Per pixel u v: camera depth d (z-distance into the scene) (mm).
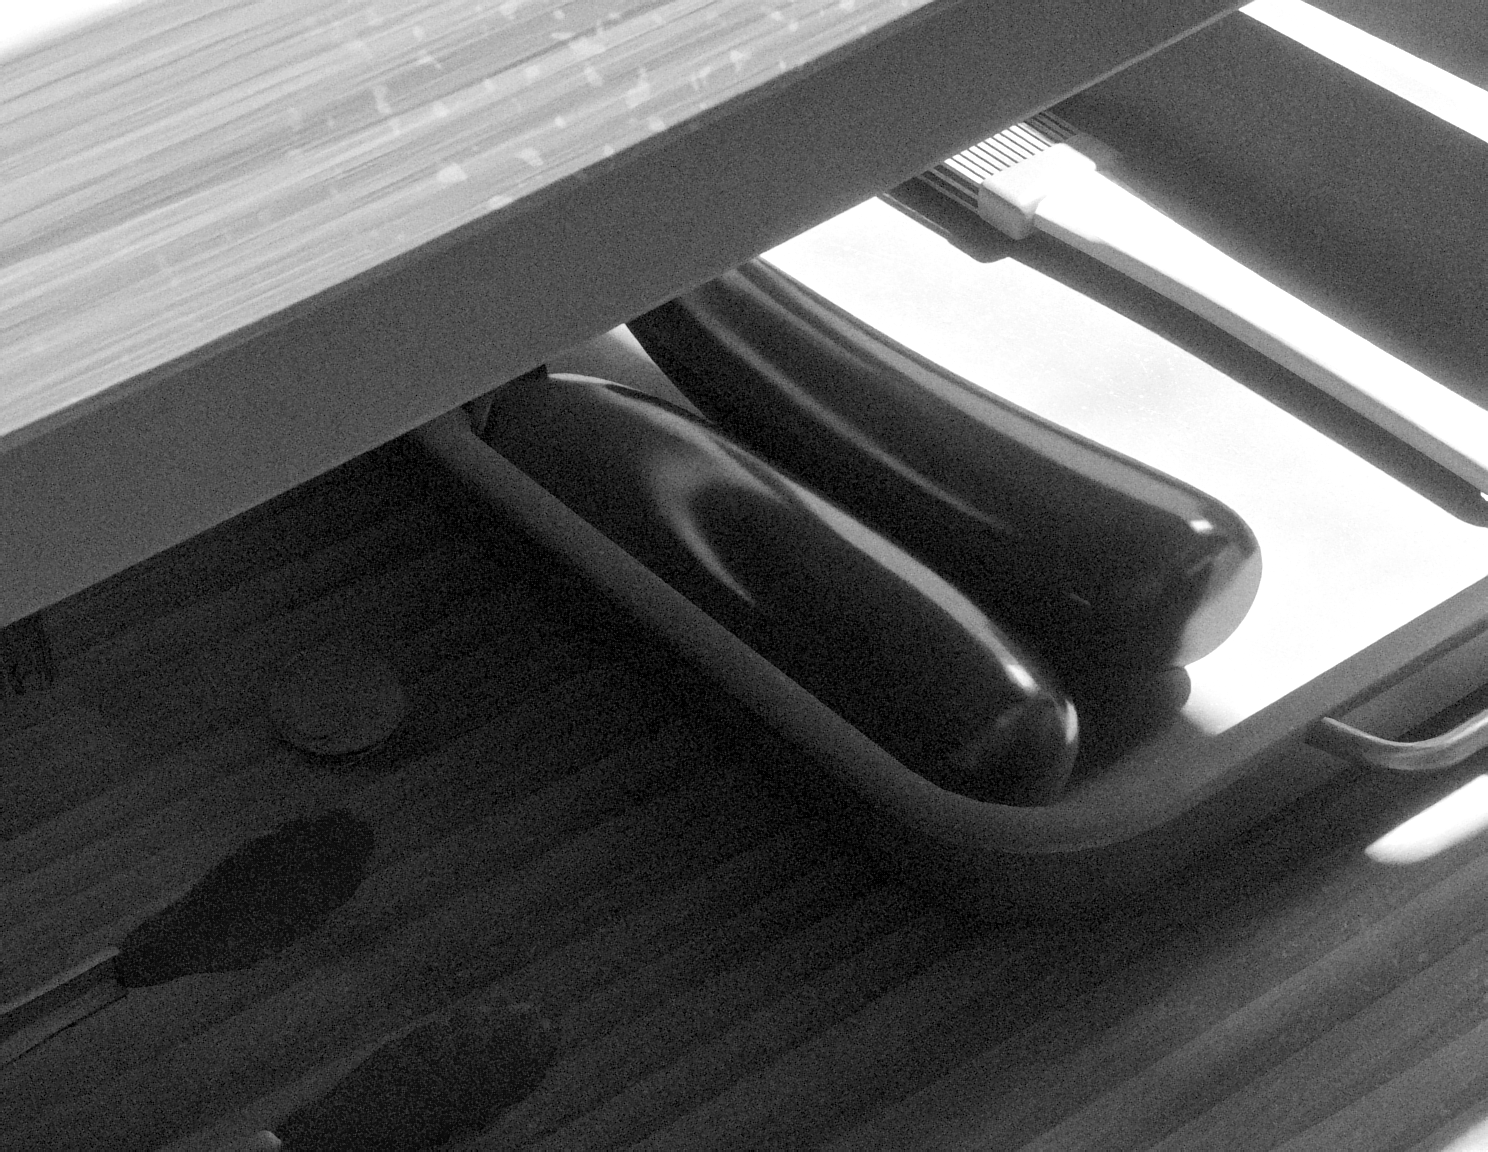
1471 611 627
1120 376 766
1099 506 658
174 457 293
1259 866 652
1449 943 636
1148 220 789
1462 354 759
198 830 663
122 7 227
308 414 301
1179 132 808
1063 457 670
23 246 232
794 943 638
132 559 296
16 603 290
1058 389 762
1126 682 689
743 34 267
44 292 235
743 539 660
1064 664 694
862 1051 618
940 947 637
